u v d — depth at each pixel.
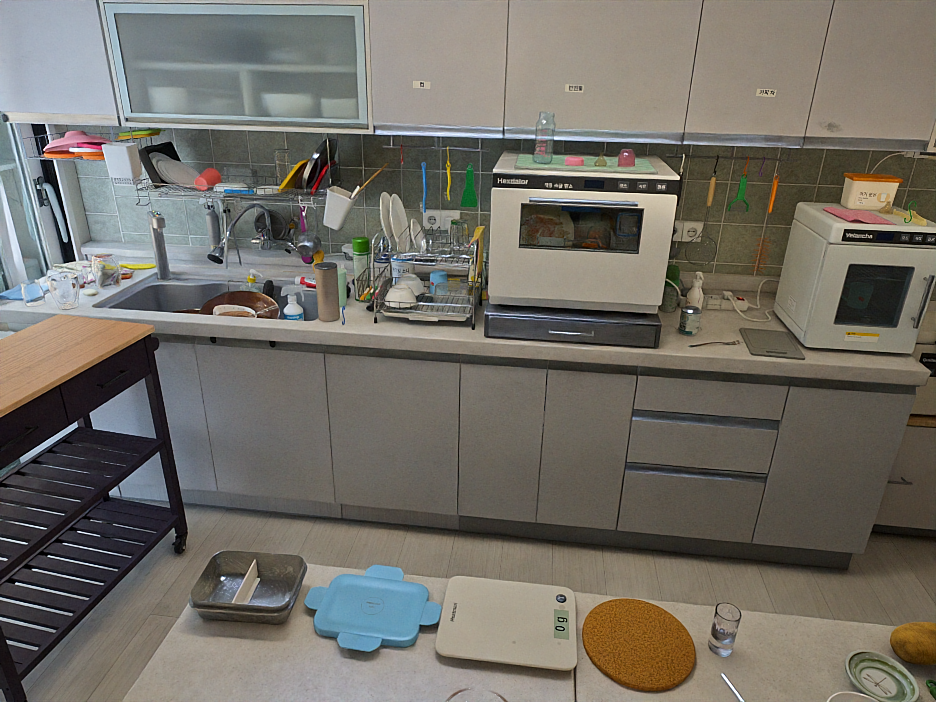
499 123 2.246
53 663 2.008
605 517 2.409
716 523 2.358
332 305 2.285
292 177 2.518
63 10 2.281
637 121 2.187
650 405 2.206
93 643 2.079
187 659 1.010
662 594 2.313
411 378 2.281
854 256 2.001
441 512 2.496
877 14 1.982
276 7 2.189
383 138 2.649
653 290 2.060
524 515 2.452
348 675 0.989
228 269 2.849
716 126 2.162
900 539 2.605
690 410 2.194
